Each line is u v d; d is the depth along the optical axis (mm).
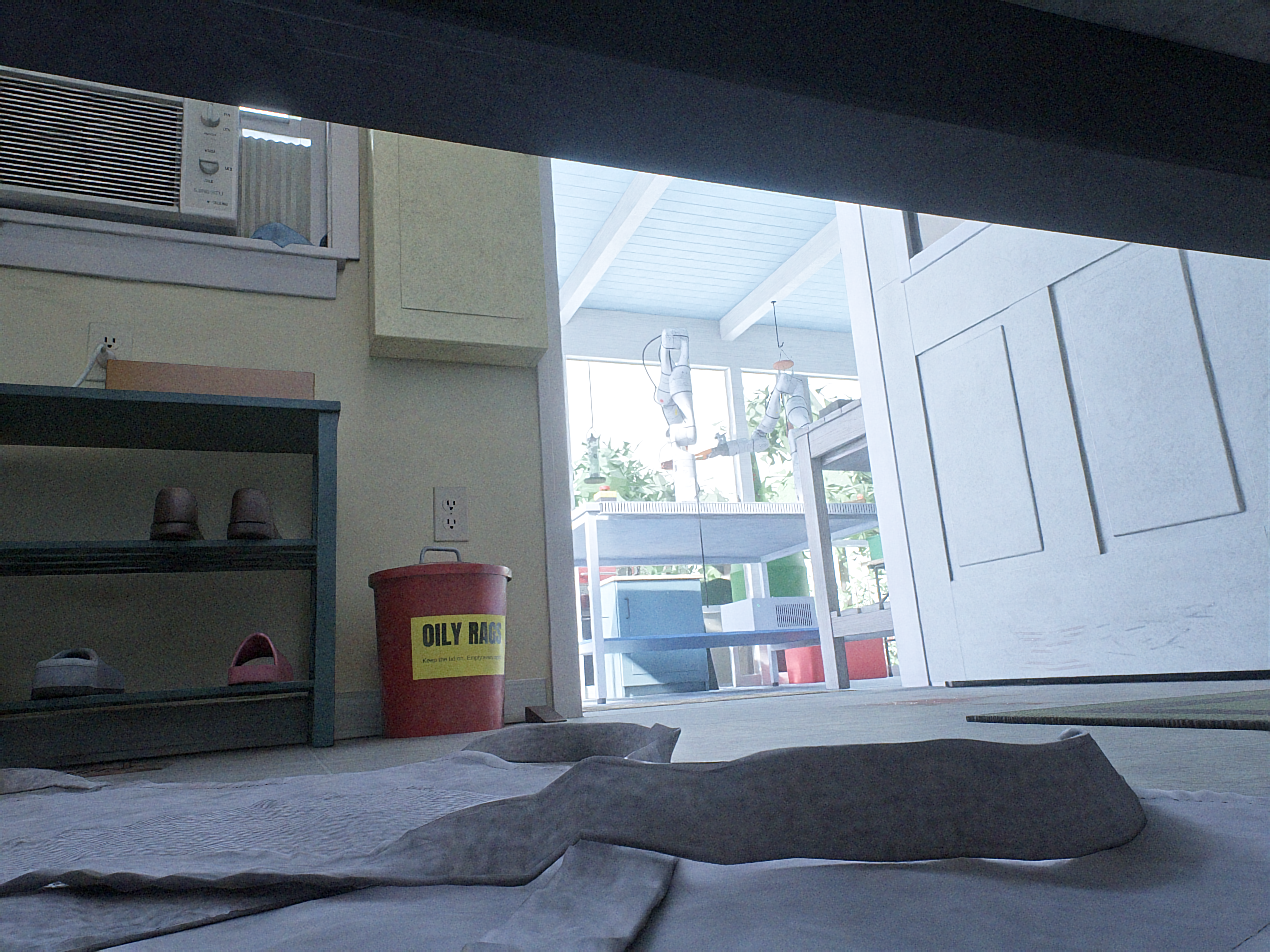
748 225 4667
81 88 1650
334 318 1789
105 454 1579
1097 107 229
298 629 1623
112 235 1638
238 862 274
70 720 1457
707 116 201
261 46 171
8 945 224
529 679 1745
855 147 217
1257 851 237
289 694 1591
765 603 3863
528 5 174
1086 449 1731
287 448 1636
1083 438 1738
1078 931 173
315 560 1532
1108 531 1683
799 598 3927
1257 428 1442
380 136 1797
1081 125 225
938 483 2091
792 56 196
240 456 1659
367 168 1895
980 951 170
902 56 208
